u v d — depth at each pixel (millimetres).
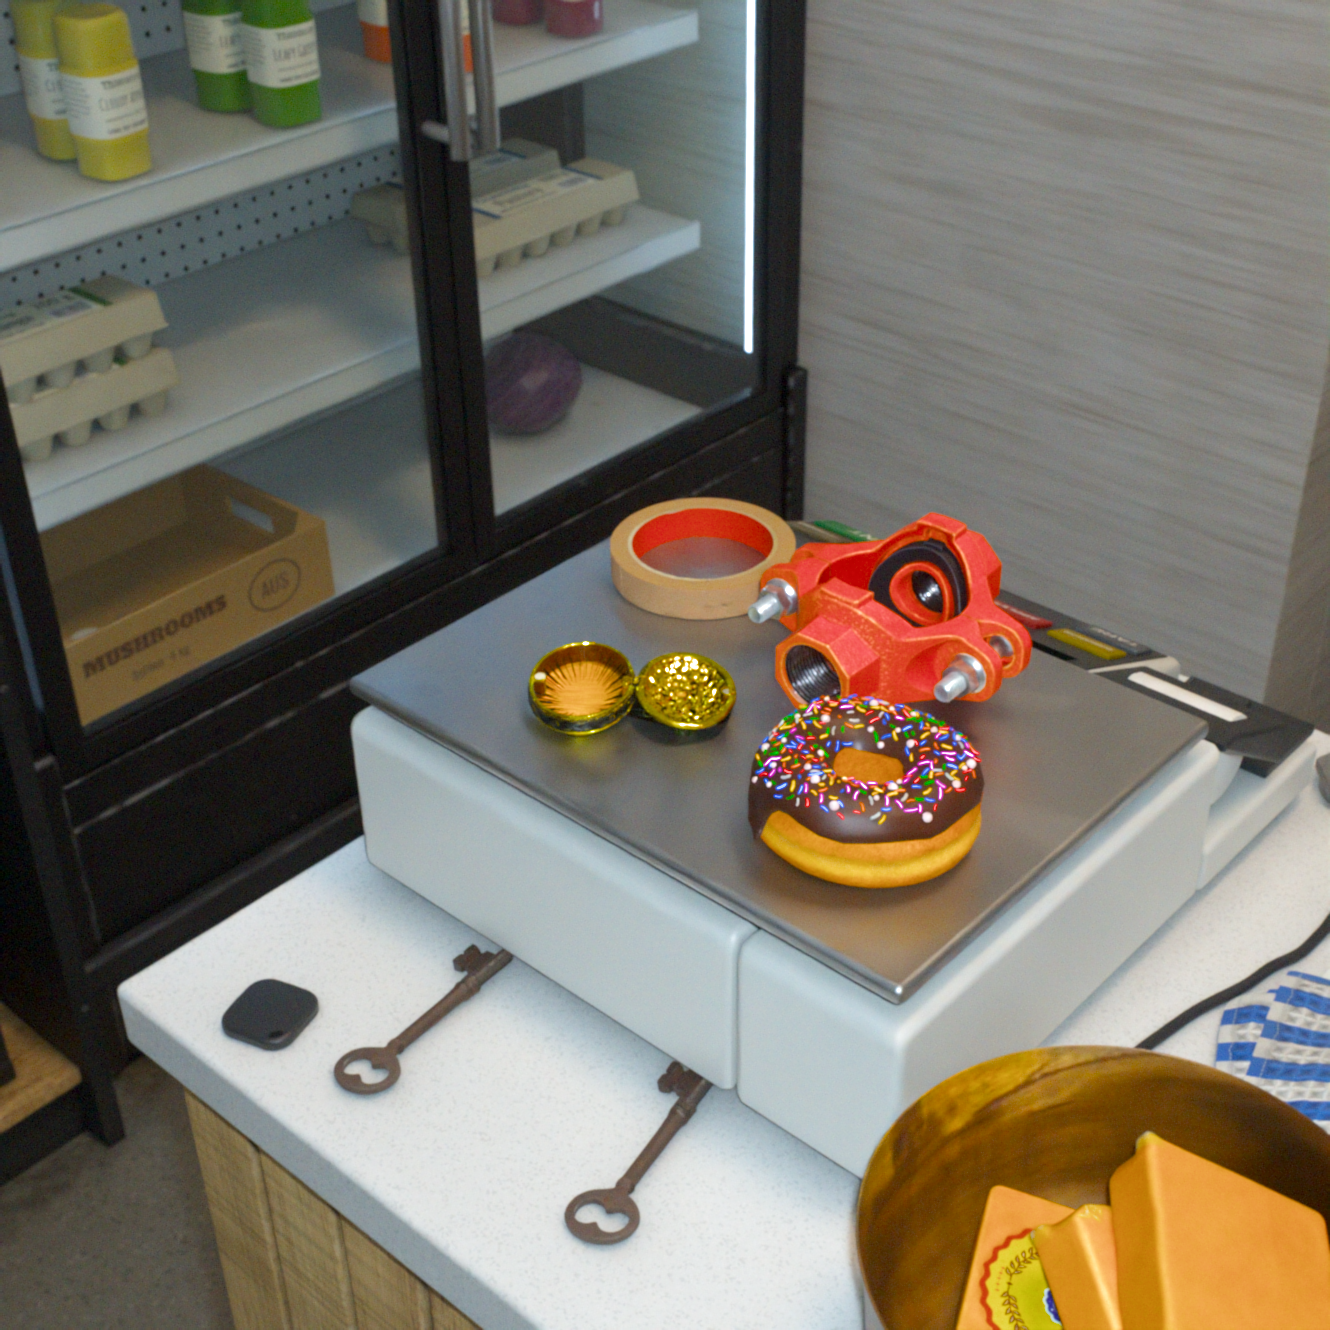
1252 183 2095
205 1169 1035
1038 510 2491
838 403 2652
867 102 2401
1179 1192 703
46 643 1866
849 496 2713
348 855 1043
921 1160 764
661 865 839
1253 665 2365
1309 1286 704
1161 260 2212
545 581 1033
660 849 841
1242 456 2249
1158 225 2196
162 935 2092
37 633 1854
